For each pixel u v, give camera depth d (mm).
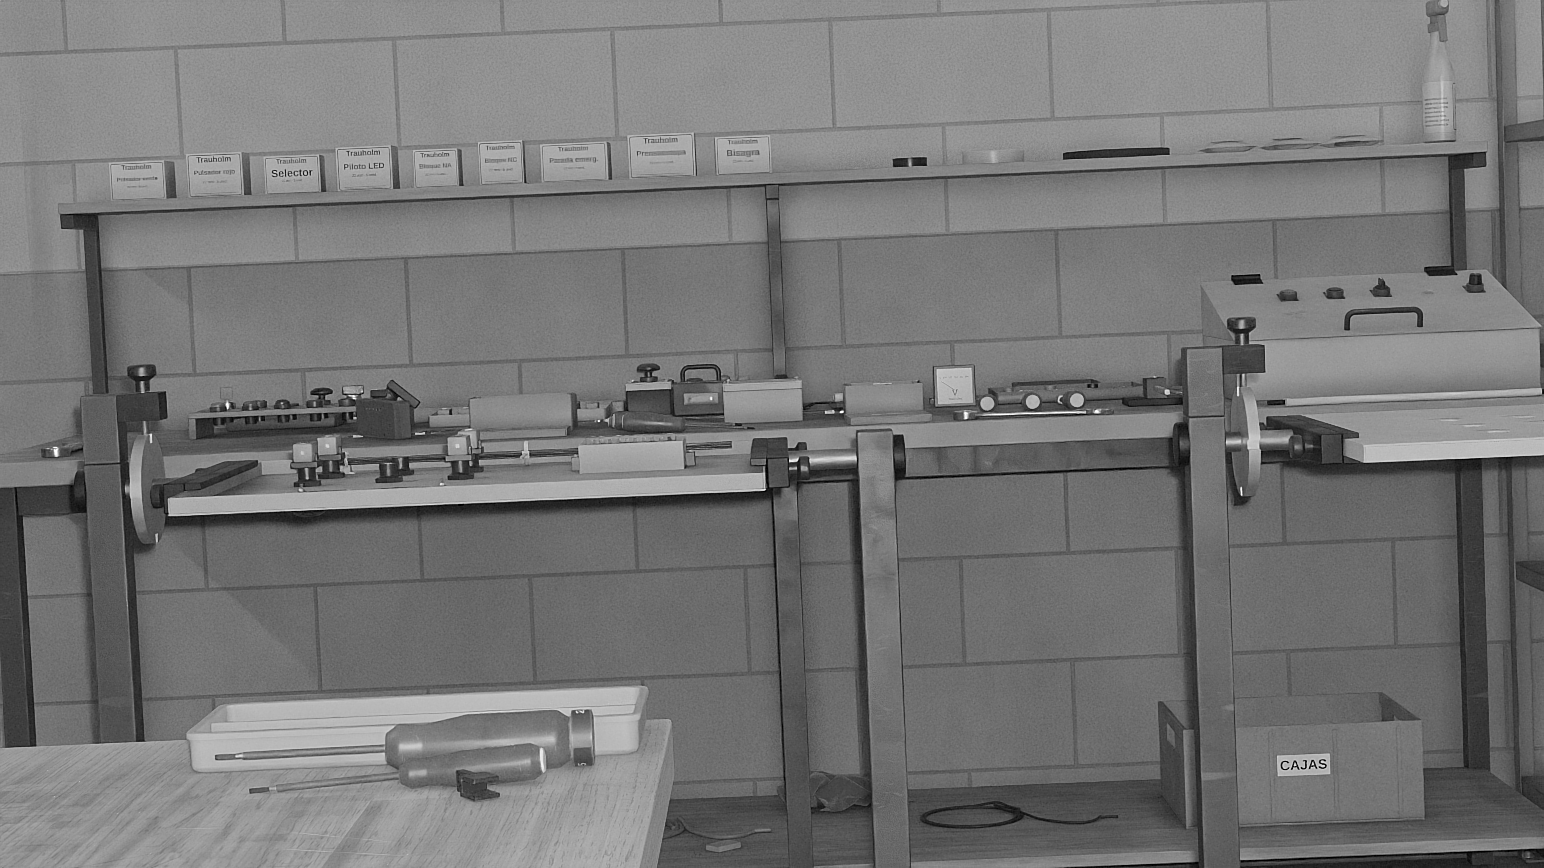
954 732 5178
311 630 5170
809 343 5132
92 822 1537
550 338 5133
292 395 5142
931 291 5125
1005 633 5165
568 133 5109
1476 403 4384
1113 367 5133
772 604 5164
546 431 4455
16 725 4479
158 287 5130
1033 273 5122
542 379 5138
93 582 3032
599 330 5132
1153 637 5165
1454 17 5090
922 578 5159
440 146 5112
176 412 5145
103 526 3028
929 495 5150
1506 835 4541
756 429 4412
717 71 5101
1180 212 5114
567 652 5171
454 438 3070
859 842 4693
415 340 5135
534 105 5106
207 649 5173
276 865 1403
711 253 5122
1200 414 3016
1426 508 5148
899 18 5093
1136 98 5101
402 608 5167
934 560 5157
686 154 4976
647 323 5131
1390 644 5164
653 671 5173
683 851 4683
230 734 1667
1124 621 5163
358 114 5108
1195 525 3024
